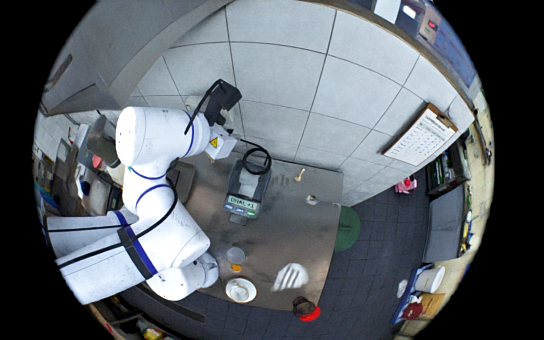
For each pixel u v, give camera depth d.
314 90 0.401
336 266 1.323
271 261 0.612
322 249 0.625
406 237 1.347
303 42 0.283
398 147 0.461
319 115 0.482
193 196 0.711
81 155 0.528
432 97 0.241
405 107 0.328
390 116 0.384
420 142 0.390
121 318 0.514
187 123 0.308
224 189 0.724
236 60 0.361
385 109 0.370
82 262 0.084
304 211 0.688
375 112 0.396
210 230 0.659
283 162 0.768
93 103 0.086
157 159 0.271
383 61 0.248
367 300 1.098
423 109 0.295
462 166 0.758
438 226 1.071
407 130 0.377
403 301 0.889
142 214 0.257
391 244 1.345
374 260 1.301
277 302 0.535
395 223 1.435
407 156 0.483
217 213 0.686
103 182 0.610
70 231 0.128
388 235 1.392
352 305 1.103
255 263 0.609
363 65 0.283
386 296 1.062
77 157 0.490
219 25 0.268
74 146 0.480
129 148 0.205
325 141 0.594
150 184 0.284
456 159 0.887
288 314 1.132
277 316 1.125
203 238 0.276
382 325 0.816
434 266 0.930
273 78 0.397
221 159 0.774
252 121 0.585
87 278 0.072
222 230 0.660
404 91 0.286
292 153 0.730
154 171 0.283
